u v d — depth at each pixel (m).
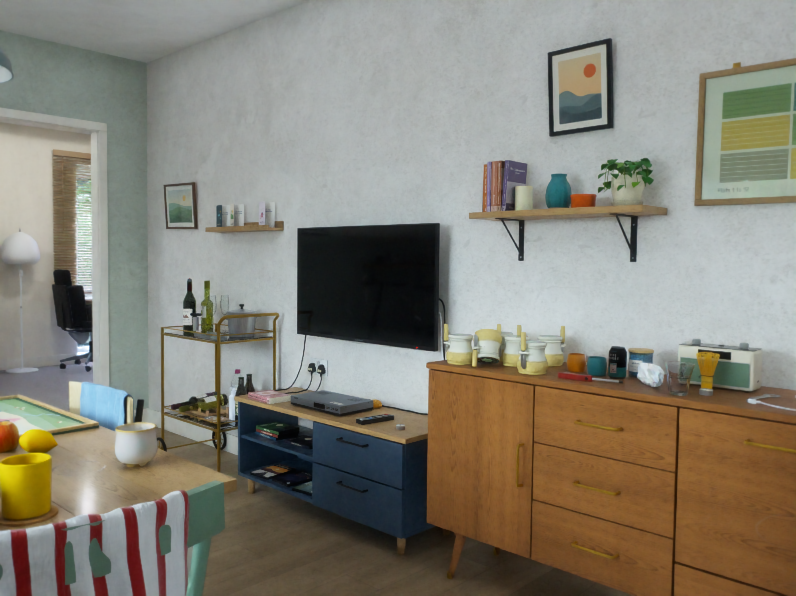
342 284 3.475
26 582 0.843
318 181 3.741
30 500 1.204
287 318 3.958
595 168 2.640
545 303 2.805
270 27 3.991
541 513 2.338
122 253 4.927
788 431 1.818
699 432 1.974
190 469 1.520
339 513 3.064
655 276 2.493
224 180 4.355
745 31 2.266
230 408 3.942
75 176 7.840
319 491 3.153
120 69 4.861
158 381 5.004
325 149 3.695
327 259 3.547
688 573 2.007
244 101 4.186
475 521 2.530
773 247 2.227
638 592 2.112
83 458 1.594
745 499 1.895
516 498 2.405
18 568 0.839
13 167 7.401
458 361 2.620
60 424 1.879
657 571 2.069
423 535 3.091
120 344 4.944
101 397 2.101
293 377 3.935
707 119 2.345
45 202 7.647
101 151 4.772
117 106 4.857
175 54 4.718
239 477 3.879
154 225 4.981
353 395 3.598
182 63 4.659
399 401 3.375
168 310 4.878
